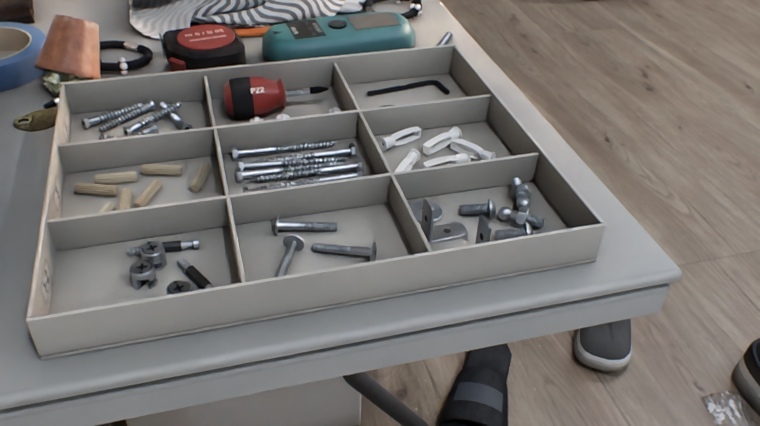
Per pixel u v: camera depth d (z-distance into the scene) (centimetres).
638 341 140.4
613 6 278.4
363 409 126.5
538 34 255.9
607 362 131.1
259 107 58.6
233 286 40.0
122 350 40.3
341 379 114.9
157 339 40.9
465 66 63.5
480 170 51.6
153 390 40.3
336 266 45.7
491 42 249.7
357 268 41.6
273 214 49.0
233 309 41.0
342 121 56.7
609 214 51.1
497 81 67.0
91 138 57.2
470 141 58.0
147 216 46.5
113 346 40.3
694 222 170.9
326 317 42.6
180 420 110.6
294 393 113.9
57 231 45.4
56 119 54.0
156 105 61.6
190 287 42.1
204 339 41.0
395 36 68.8
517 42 250.2
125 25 75.4
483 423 118.0
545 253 45.1
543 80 227.7
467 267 44.0
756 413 127.4
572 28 260.8
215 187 52.2
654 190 181.1
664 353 138.1
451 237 47.9
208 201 47.0
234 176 53.4
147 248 44.7
